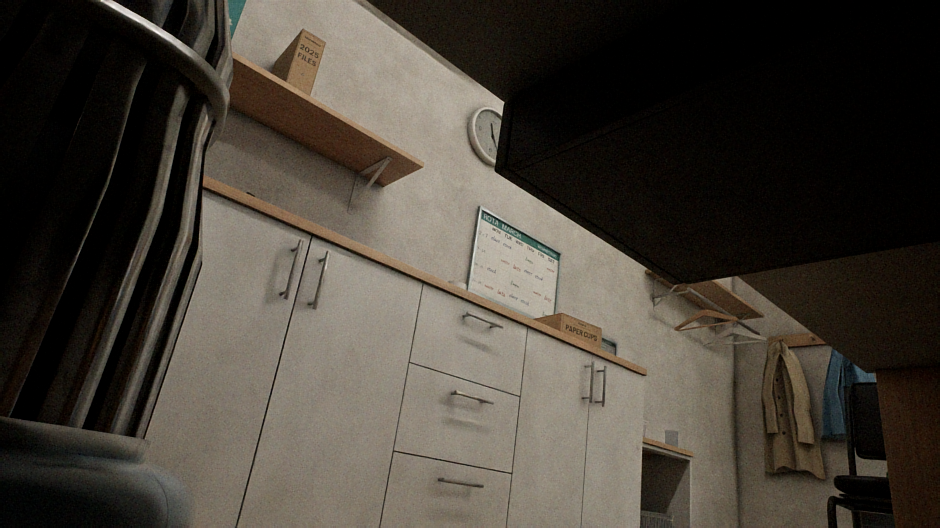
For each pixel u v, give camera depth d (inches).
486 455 74.52
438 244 100.57
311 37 78.16
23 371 14.75
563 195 27.41
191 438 51.41
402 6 23.29
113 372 17.47
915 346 51.83
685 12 21.00
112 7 18.54
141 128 18.86
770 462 153.38
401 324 69.27
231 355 55.12
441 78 108.74
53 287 15.46
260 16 85.06
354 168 90.22
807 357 157.48
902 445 56.12
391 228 94.30
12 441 14.26
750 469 158.19
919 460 54.81
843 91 18.68
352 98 93.77
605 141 22.99
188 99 20.42
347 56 94.64
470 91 113.63
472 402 74.57
